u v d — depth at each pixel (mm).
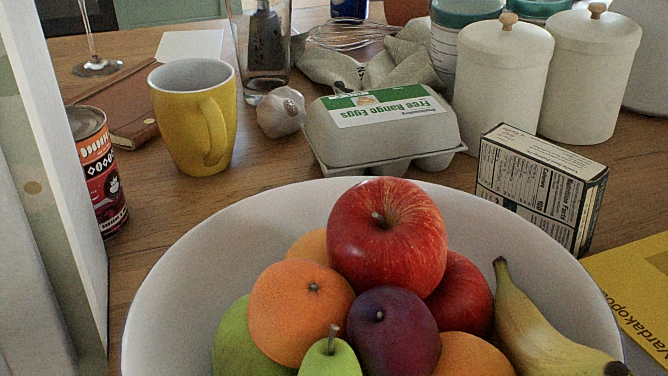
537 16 741
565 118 697
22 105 346
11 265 381
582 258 547
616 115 705
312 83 863
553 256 416
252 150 712
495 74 630
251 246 468
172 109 606
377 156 620
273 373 353
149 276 395
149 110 761
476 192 590
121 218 584
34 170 369
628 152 696
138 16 3168
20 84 347
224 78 662
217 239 449
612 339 349
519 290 406
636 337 432
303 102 737
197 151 637
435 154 637
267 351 333
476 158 690
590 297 381
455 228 474
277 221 479
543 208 533
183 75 669
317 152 636
